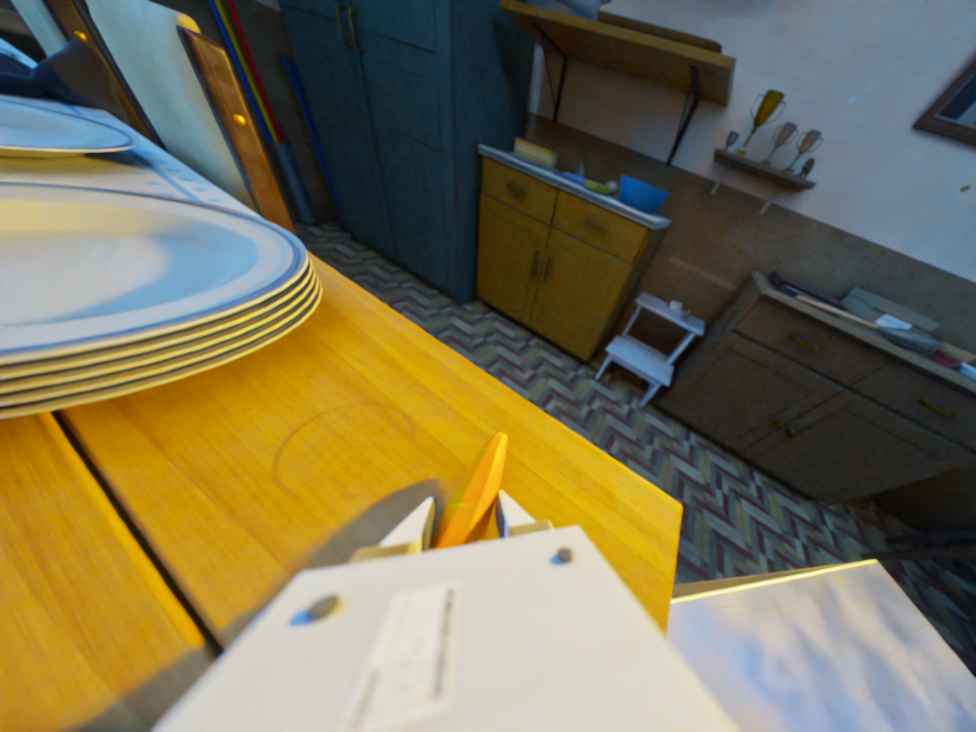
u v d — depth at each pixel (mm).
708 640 181
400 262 1742
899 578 1099
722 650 179
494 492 136
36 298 127
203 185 325
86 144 276
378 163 1305
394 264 1784
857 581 252
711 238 1177
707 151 1032
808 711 168
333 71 1153
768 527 1094
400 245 1587
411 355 221
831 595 233
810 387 963
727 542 985
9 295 124
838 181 903
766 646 188
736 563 934
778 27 800
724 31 856
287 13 1116
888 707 182
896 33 708
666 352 1592
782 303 885
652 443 1258
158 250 177
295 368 179
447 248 1393
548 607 57
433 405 191
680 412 1323
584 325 1345
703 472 1217
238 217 212
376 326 234
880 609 237
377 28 953
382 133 1204
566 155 1294
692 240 1218
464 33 881
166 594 94
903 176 829
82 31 398
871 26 722
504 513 116
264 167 337
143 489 112
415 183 1260
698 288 1313
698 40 712
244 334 153
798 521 1169
